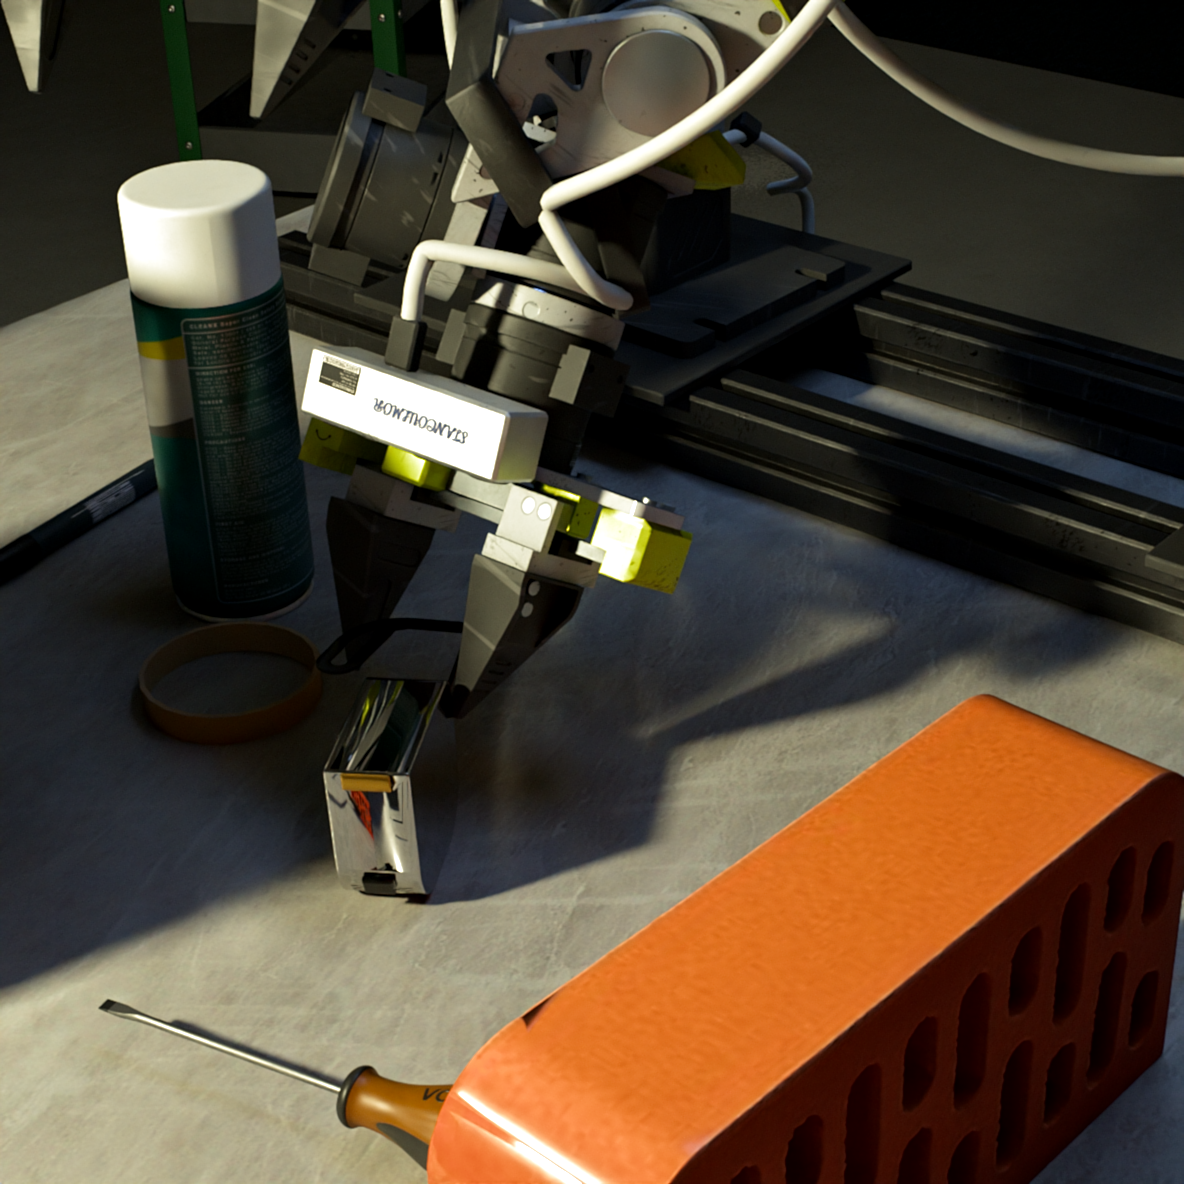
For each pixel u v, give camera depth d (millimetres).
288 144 3238
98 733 893
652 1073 538
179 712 879
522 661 814
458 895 795
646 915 781
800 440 1013
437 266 800
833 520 1020
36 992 757
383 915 786
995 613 949
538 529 796
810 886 598
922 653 923
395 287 1160
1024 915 602
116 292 1289
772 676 912
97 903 798
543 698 904
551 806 839
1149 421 1054
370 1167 681
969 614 949
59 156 3668
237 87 3426
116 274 3214
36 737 892
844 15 753
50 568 1011
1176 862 668
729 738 874
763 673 914
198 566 949
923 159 3513
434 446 772
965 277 3097
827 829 620
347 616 850
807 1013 554
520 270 774
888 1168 592
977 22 4141
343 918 786
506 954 766
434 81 3699
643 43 751
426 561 1004
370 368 786
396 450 831
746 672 915
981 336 1096
